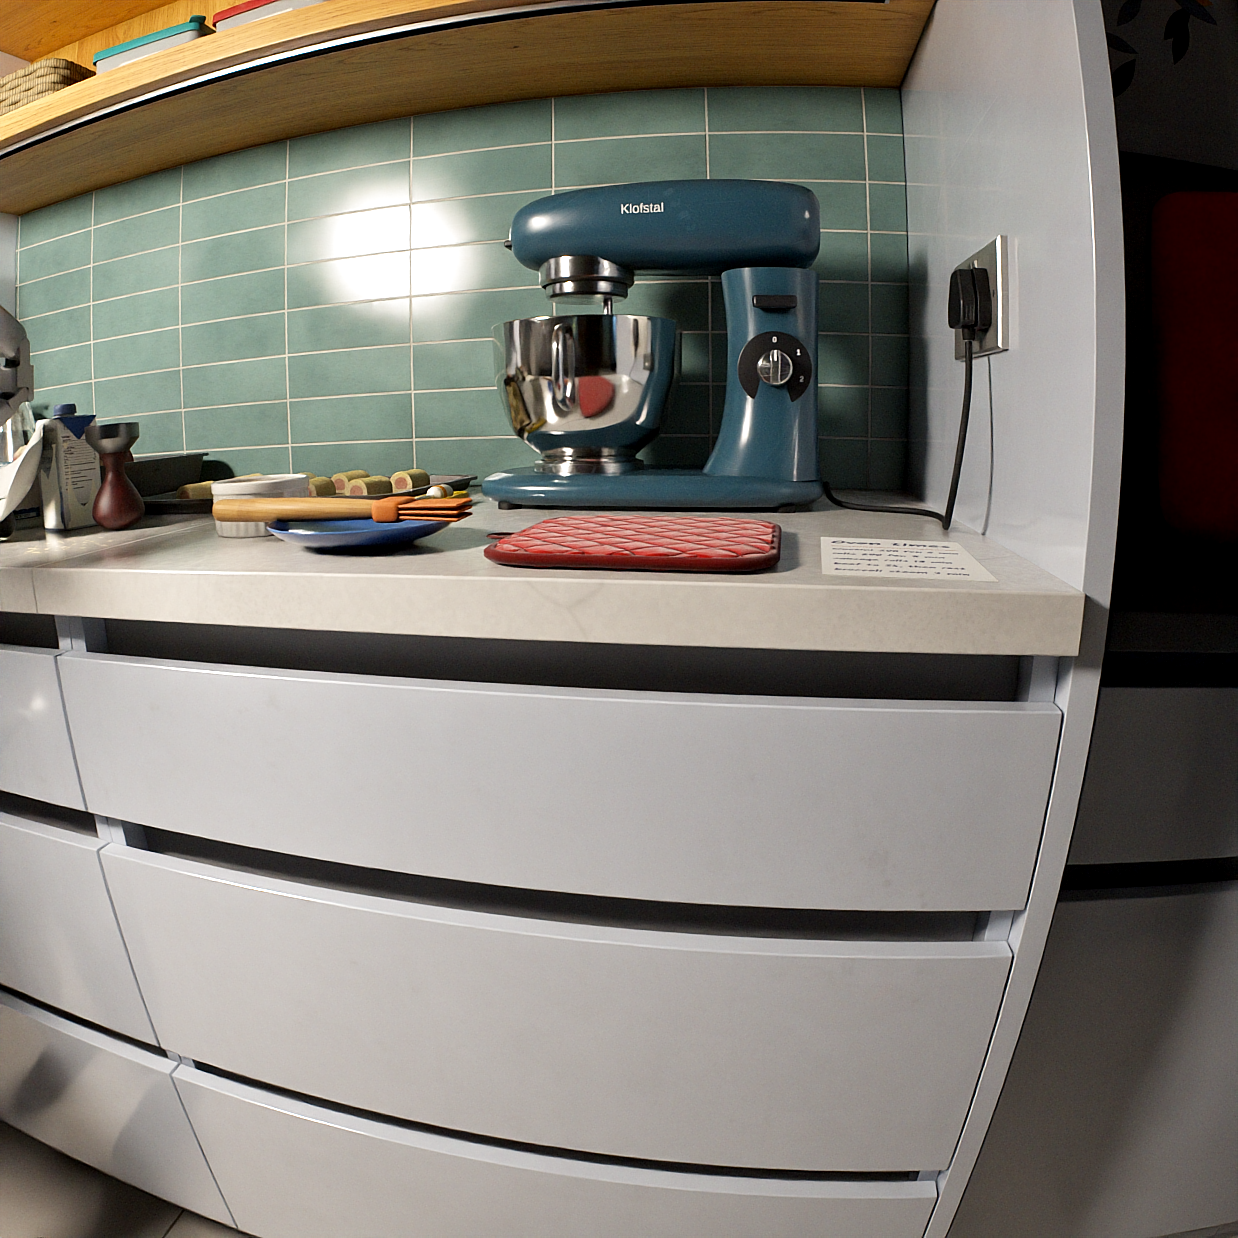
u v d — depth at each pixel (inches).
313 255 41.27
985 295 22.06
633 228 29.06
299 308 42.07
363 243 40.66
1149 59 31.11
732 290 29.47
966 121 23.68
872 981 19.48
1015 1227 25.79
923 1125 20.31
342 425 43.08
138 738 22.05
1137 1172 24.26
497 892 22.94
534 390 30.08
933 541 22.97
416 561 20.53
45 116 30.56
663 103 36.48
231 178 41.07
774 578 17.90
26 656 22.39
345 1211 25.95
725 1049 20.73
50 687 22.43
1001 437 22.71
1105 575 16.33
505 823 20.24
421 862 21.00
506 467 41.98
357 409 42.73
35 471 26.87
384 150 39.32
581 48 31.58
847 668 19.72
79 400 46.01
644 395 30.40
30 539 27.65
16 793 23.96
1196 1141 23.52
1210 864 23.07
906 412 37.84
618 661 20.72
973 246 24.57
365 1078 23.55
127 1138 28.07
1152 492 28.33
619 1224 23.32
